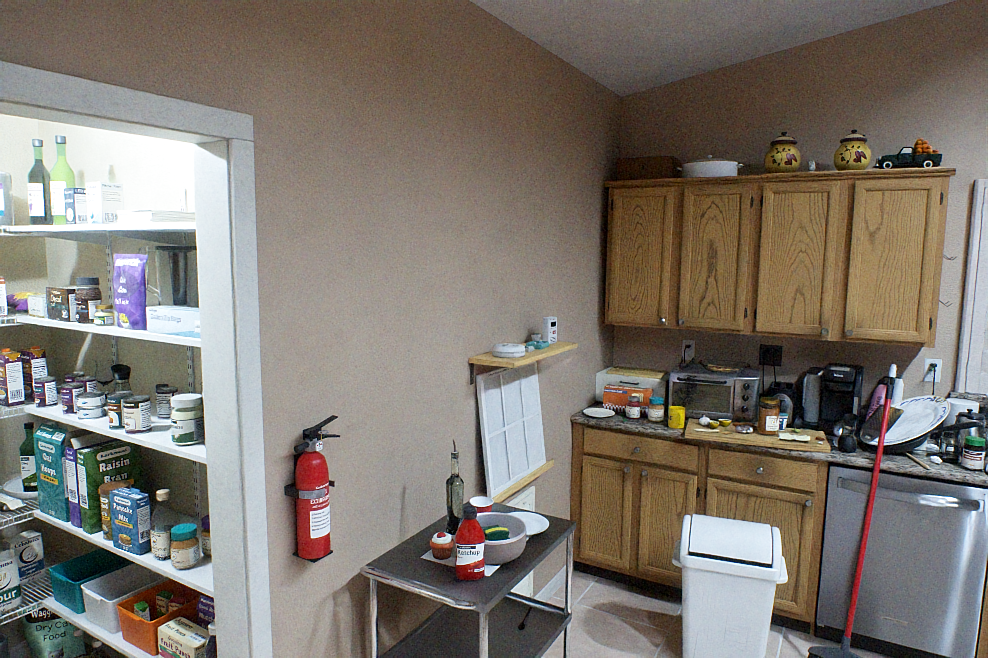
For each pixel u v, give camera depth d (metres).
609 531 3.334
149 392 2.391
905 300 2.831
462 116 2.292
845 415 2.806
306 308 1.711
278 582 1.690
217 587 1.649
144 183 2.279
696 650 2.669
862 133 3.119
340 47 1.750
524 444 2.790
